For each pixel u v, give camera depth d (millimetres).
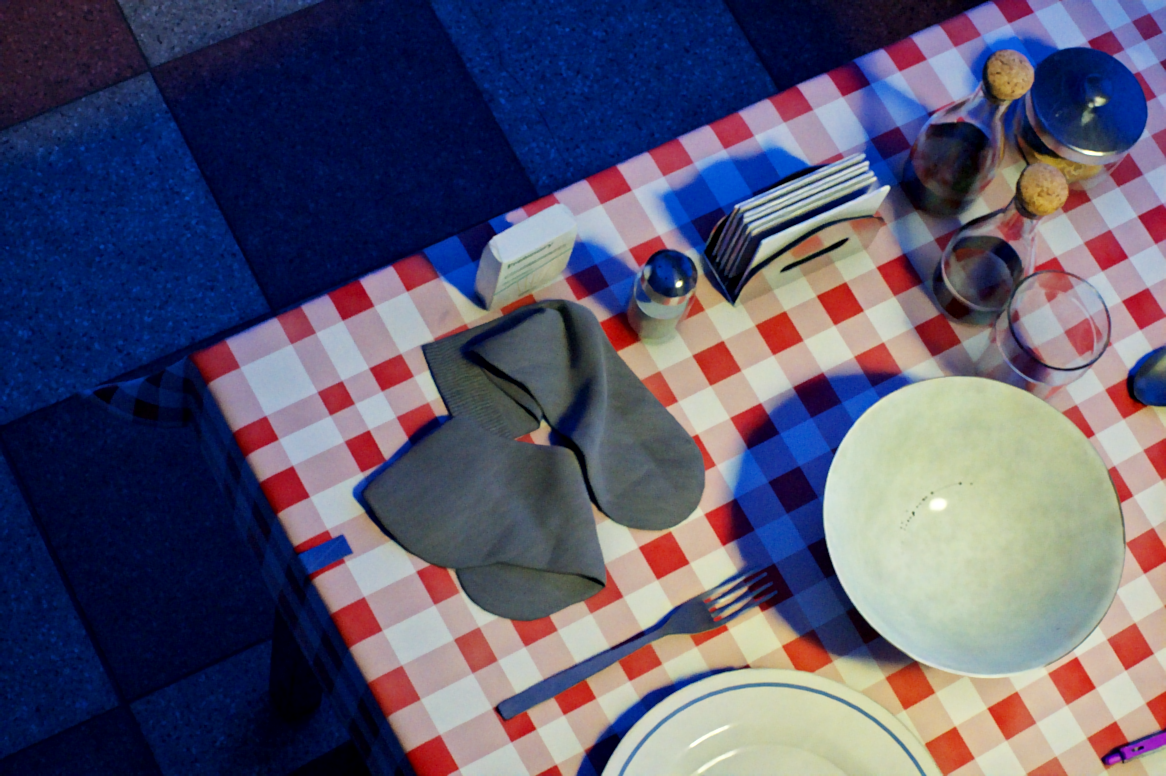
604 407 1594
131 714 2242
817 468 1622
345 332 1606
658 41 2606
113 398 1681
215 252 2432
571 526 1562
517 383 1604
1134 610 1619
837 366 1653
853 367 1654
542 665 1540
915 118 1738
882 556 1579
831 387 1646
